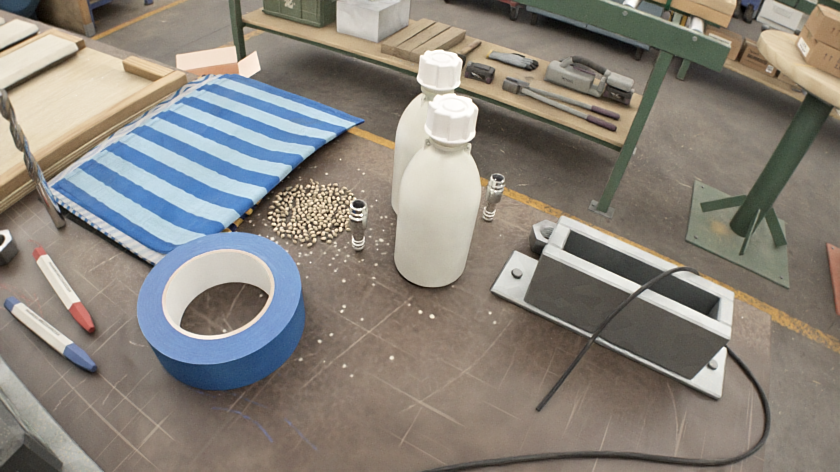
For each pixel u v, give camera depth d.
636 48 3.263
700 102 2.761
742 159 2.340
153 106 0.550
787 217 2.026
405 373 0.344
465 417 0.324
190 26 2.918
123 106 0.512
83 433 0.283
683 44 1.353
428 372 0.346
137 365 0.325
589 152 2.200
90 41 0.707
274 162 0.470
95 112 0.530
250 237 0.373
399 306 0.385
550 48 3.042
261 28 2.280
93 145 0.494
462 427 0.319
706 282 0.341
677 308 0.321
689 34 1.324
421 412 0.324
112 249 0.398
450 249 0.367
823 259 1.841
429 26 2.242
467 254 0.396
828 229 2.003
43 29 0.753
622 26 1.421
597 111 1.848
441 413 0.325
